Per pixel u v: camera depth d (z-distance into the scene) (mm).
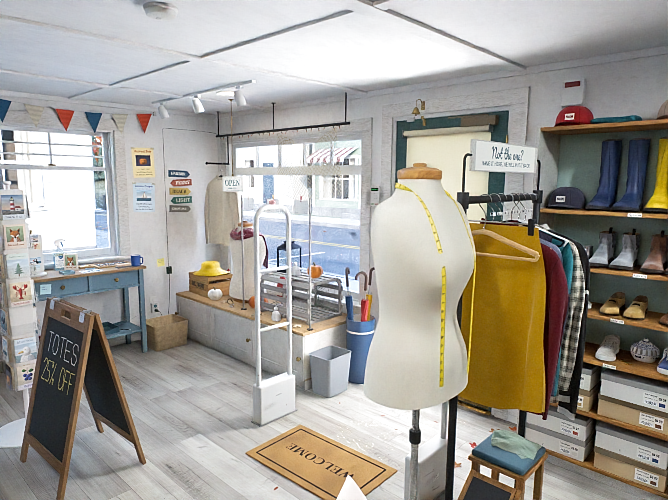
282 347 3794
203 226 5215
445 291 1386
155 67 2988
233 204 4695
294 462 2724
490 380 1915
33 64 2930
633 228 2611
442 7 1923
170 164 4869
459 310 1722
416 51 2579
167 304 5008
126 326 4511
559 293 1754
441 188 1482
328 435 3034
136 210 4665
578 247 1975
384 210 1374
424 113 3425
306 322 3813
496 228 1851
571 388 2065
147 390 3663
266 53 2640
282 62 2840
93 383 2817
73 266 4135
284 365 3800
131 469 2666
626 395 2455
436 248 1369
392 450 2870
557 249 1813
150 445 2907
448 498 1829
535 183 2641
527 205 3012
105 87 3561
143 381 3825
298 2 1878
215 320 4421
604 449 2553
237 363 4212
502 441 2196
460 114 3257
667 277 2274
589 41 2375
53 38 2383
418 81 3358
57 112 4062
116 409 2704
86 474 2618
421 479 2311
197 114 5002
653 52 2474
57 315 2645
